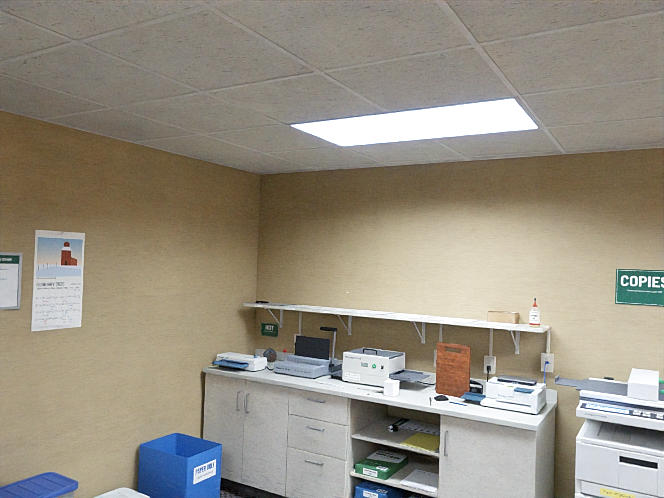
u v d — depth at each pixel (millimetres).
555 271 3513
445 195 3900
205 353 4220
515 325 3399
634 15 1587
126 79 2319
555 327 3502
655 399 2743
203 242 4177
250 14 1661
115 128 3224
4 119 2911
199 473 3531
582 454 2783
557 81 2166
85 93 2543
